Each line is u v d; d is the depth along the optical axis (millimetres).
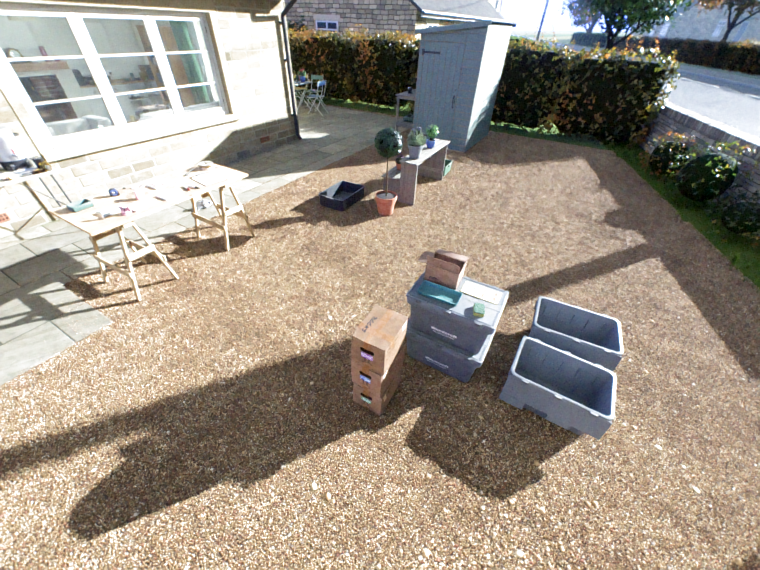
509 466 1925
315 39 9830
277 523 1671
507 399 2154
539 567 1571
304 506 1731
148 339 2587
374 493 1795
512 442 2040
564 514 1747
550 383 2373
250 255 3550
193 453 1924
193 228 3972
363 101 10143
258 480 1821
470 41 5656
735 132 5174
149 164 4688
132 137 4355
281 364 2446
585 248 3911
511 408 2222
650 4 16390
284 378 2347
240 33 5178
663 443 2063
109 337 2589
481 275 3404
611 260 3720
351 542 1620
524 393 2063
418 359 2489
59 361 2401
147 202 2808
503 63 7001
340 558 1568
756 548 1658
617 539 1662
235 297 3007
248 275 3273
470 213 4534
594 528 1702
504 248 3840
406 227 4157
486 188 5273
